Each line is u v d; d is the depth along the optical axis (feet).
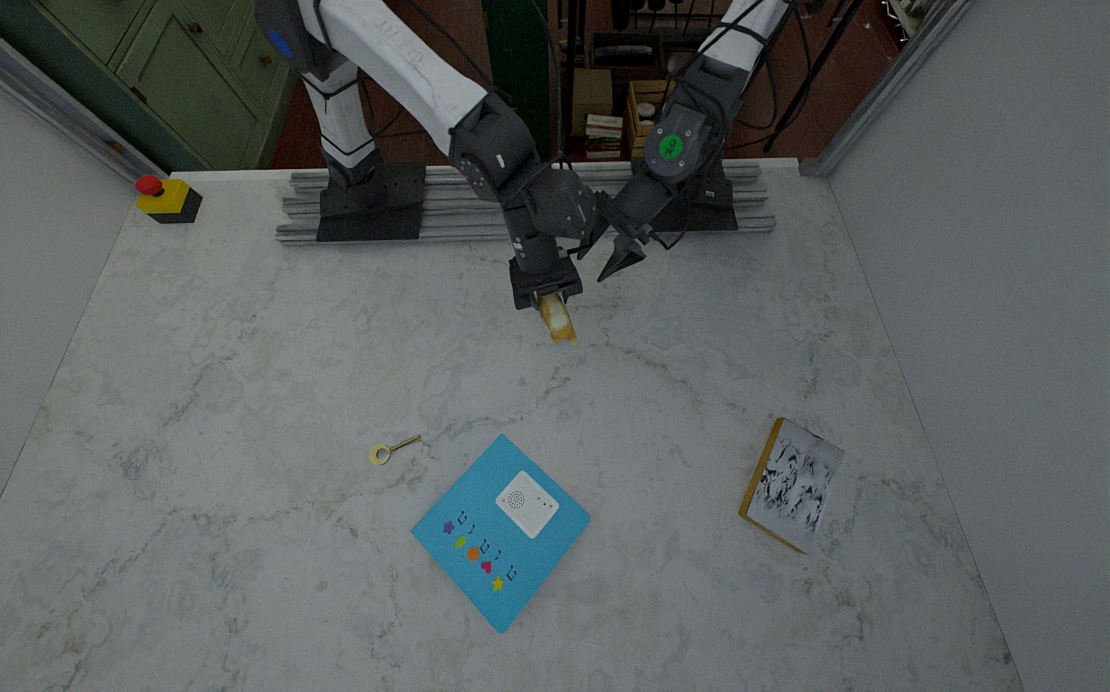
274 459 2.090
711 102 1.466
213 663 1.763
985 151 1.844
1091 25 1.476
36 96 2.131
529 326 2.400
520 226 1.542
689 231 2.640
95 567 1.893
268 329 2.366
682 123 1.325
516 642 1.808
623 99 6.630
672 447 2.145
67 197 2.329
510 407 2.213
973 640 1.838
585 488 2.060
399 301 2.449
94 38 3.634
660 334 2.393
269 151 6.038
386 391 2.236
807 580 1.919
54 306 2.249
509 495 1.924
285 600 1.855
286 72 6.334
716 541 1.977
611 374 2.294
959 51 1.942
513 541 1.831
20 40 3.434
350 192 2.425
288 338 2.346
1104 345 1.473
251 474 2.060
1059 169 1.583
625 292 2.498
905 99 2.238
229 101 5.202
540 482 1.948
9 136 2.085
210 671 1.752
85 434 2.123
